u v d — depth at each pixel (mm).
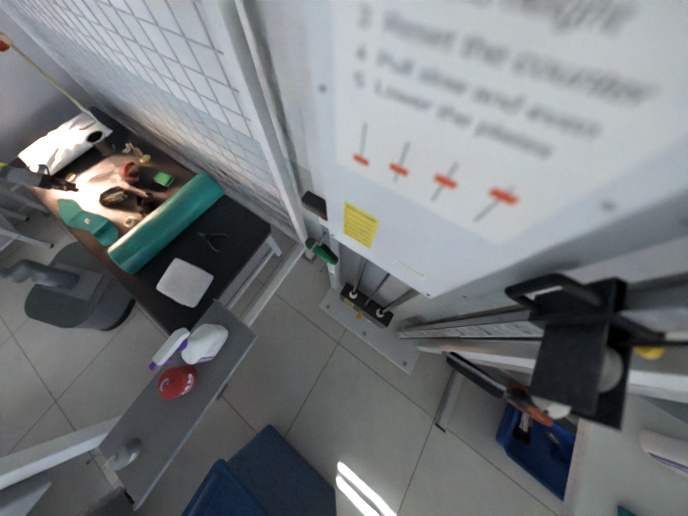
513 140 177
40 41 1708
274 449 1204
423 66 175
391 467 1310
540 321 424
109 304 1603
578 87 135
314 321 1658
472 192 237
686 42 104
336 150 319
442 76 173
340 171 354
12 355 1692
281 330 1647
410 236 378
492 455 1304
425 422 1383
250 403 1478
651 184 149
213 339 777
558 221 206
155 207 1508
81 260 1659
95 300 1530
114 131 1838
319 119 291
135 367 1607
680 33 103
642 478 609
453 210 273
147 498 1321
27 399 1567
